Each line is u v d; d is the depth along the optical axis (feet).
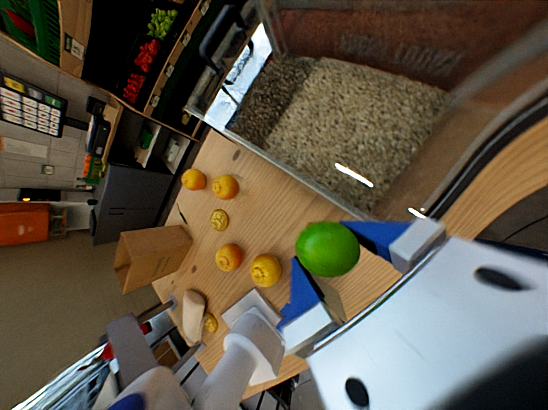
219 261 1.054
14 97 2.348
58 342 2.561
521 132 0.209
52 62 2.296
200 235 1.509
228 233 1.331
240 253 1.134
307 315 0.188
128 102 3.491
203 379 2.602
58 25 2.171
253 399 2.560
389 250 0.195
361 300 0.828
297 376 3.420
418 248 0.165
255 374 0.839
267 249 1.142
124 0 2.799
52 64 2.269
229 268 1.060
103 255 4.687
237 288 1.266
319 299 0.204
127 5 2.863
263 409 2.446
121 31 3.044
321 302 0.193
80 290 3.440
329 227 0.247
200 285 1.496
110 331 1.035
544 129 0.509
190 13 2.782
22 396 2.146
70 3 2.131
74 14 2.189
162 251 1.227
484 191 0.576
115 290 4.075
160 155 6.387
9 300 2.661
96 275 4.032
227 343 0.953
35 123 2.609
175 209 1.741
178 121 5.278
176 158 5.768
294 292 0.241
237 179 1.304
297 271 0.276
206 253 1.460
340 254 0.215
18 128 2.827
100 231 4.636
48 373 2.308
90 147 3.248
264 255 1.008
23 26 2.216
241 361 0.770
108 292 3.895
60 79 2.844
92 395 13.442
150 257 1.144
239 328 0.966
